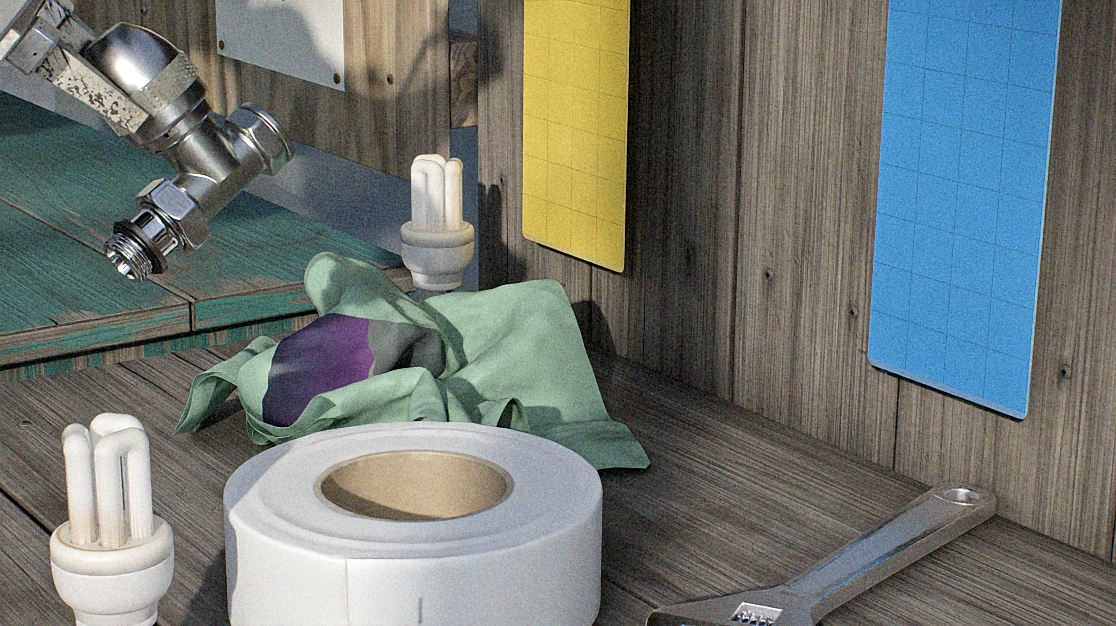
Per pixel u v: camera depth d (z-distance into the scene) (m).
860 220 0.961
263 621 0.757
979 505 0.895
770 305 1.027
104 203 1.503
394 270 1.333
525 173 1.146
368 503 0.835
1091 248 0.845
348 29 1.391
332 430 0.860
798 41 0.977
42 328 1.192
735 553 0.868
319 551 0.733
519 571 0.741
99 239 1.395
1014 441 0.901
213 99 1.594
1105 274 0.841
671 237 1.088
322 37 1.423
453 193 1.122
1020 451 0.899
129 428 0.684
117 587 0.683
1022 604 0.818
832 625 0.798
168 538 0.697
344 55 1.402
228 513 0.771
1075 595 0.827
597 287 1.155
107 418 0.696
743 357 1.053
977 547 0.876
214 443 0.997
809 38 0.970
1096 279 0.846
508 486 0.799
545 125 1.121
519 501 0.782
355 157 1.413
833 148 0.968
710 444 1.001
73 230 1.420
